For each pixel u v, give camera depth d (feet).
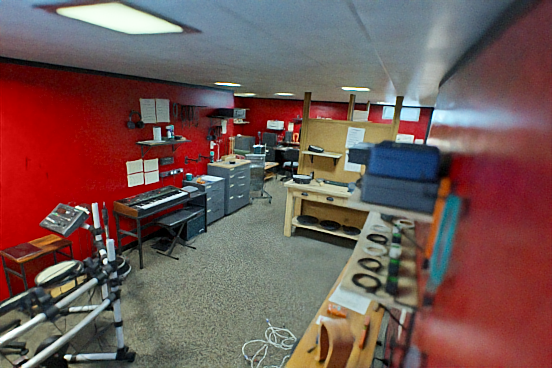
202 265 10.814
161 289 9.295
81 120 9.062
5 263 7.658
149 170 11.880
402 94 10.719
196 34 3.336
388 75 5.799
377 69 5.053
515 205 1.249
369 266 4.116
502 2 1.865
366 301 5.769
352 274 3.979
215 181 14.023
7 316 7.769
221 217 15.469
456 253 2.091
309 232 14.337
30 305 4.715
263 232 13.984
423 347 2.615
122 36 3.732
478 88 2.420
